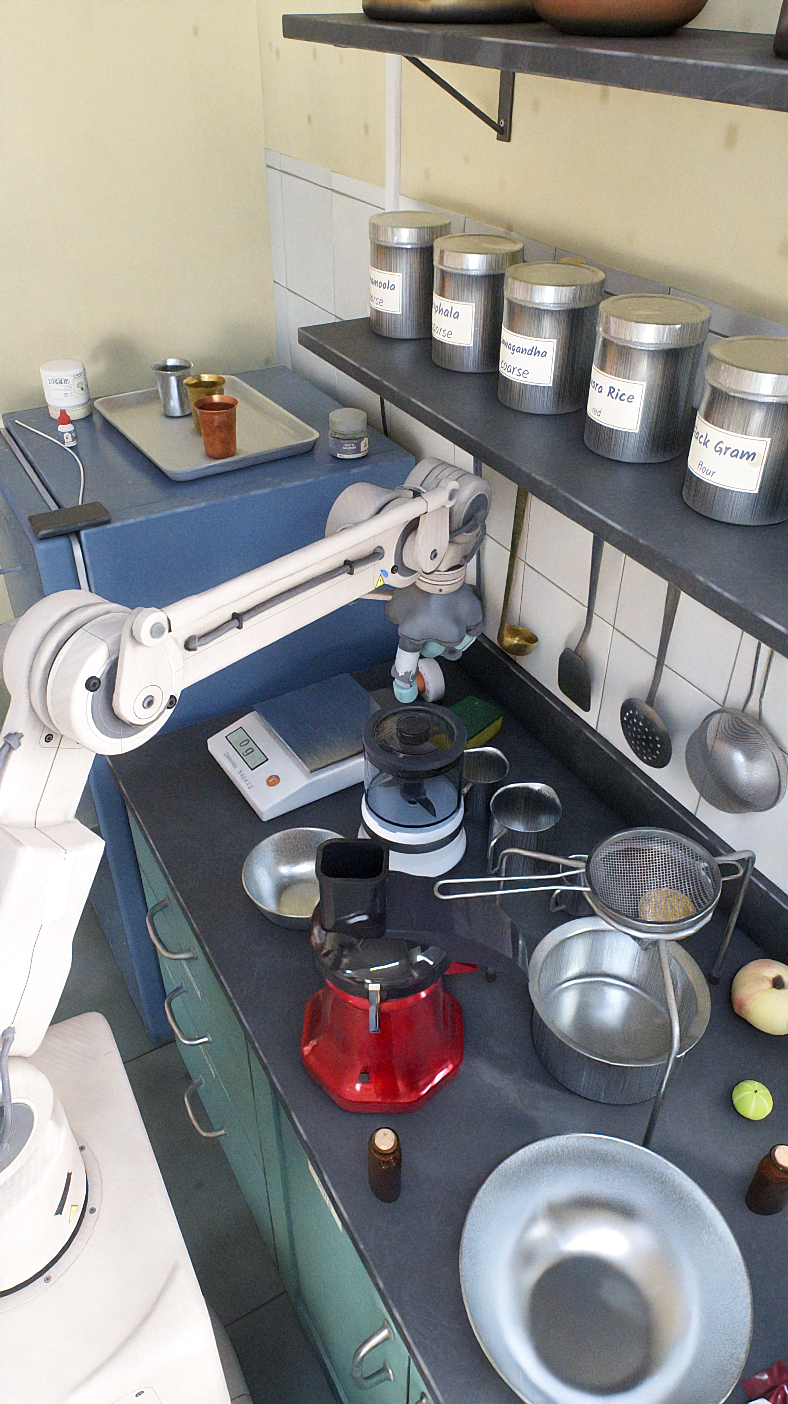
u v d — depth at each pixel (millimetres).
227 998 1189
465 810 1404
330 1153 1016
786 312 950
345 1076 1041
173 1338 806
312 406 1737
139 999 1963
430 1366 863
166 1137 1919
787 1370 853
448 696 1645
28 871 706
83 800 1767
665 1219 921
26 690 699
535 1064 1099
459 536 996
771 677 1103
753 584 778
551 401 1052
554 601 1430
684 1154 1018
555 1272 924
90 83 1628
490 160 1268
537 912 1274
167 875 1324
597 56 721
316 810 1423
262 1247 1757
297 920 1197
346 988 952
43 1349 800
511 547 1388
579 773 1473
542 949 1109
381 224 1198
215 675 1601
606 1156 935
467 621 1087
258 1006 1157
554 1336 881
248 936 1240
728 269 995
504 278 1109
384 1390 1134
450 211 1373
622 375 918
